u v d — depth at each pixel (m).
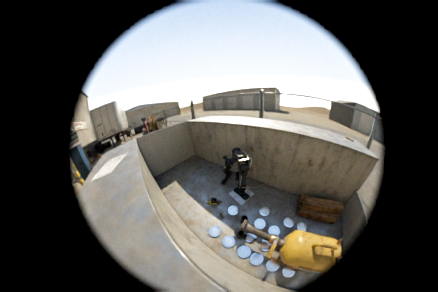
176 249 0.092
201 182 1.118
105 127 3.389
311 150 0.574
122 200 0.154
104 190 0.159
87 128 2.785
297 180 0.742
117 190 0.180
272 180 0.935
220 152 1.274
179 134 1.400
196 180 1.151
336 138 0.489
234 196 0.904
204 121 1.196
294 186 0.784
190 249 0.161
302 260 0.178
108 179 0.216
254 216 0.690
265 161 0.901
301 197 0.678
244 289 0.063
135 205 0.154
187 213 0.734
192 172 1.299
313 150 0.562
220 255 0.411
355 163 0.314
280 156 0.778
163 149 1.231
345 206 0.377
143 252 0.066
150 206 0.163
